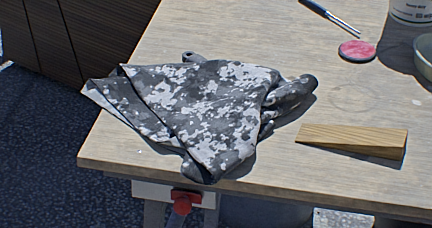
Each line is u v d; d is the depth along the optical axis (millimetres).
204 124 1577
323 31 1841
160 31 1835
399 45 1809
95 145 1579
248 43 1807
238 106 1590
